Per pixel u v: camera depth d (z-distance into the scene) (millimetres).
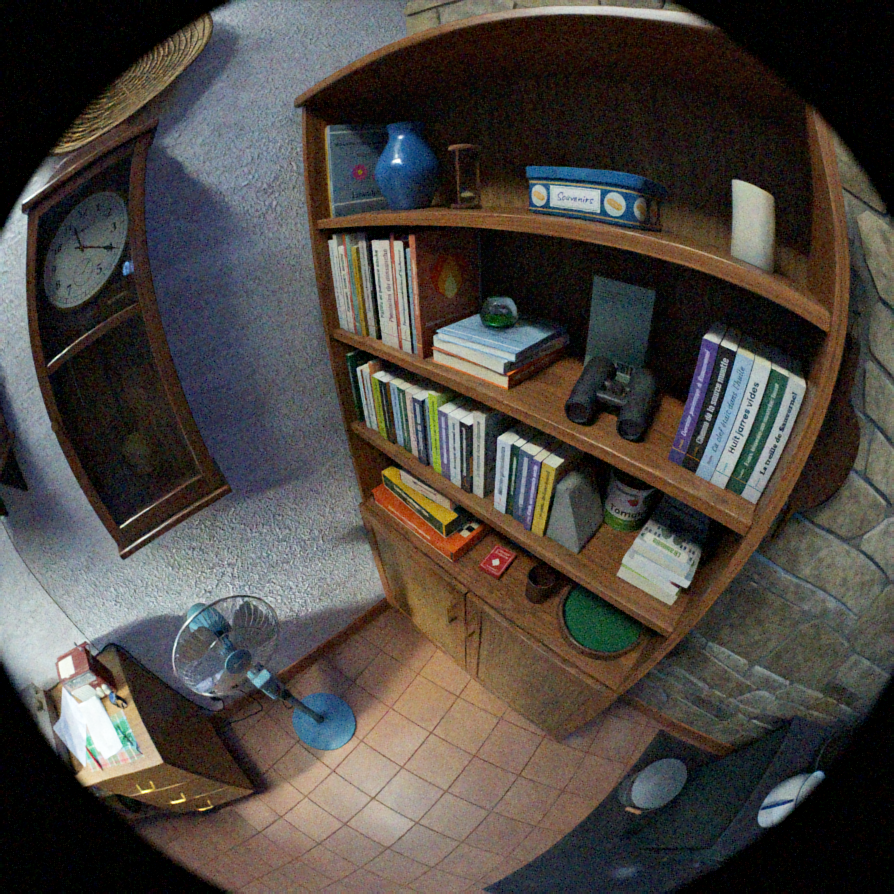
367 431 1035
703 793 498
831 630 440
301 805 870
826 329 202
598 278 570
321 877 481
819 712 400
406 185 623
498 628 927
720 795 386
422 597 1260
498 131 596
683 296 540
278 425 944
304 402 976
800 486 457
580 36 198
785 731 369
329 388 1016
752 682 707
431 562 1059
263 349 825
